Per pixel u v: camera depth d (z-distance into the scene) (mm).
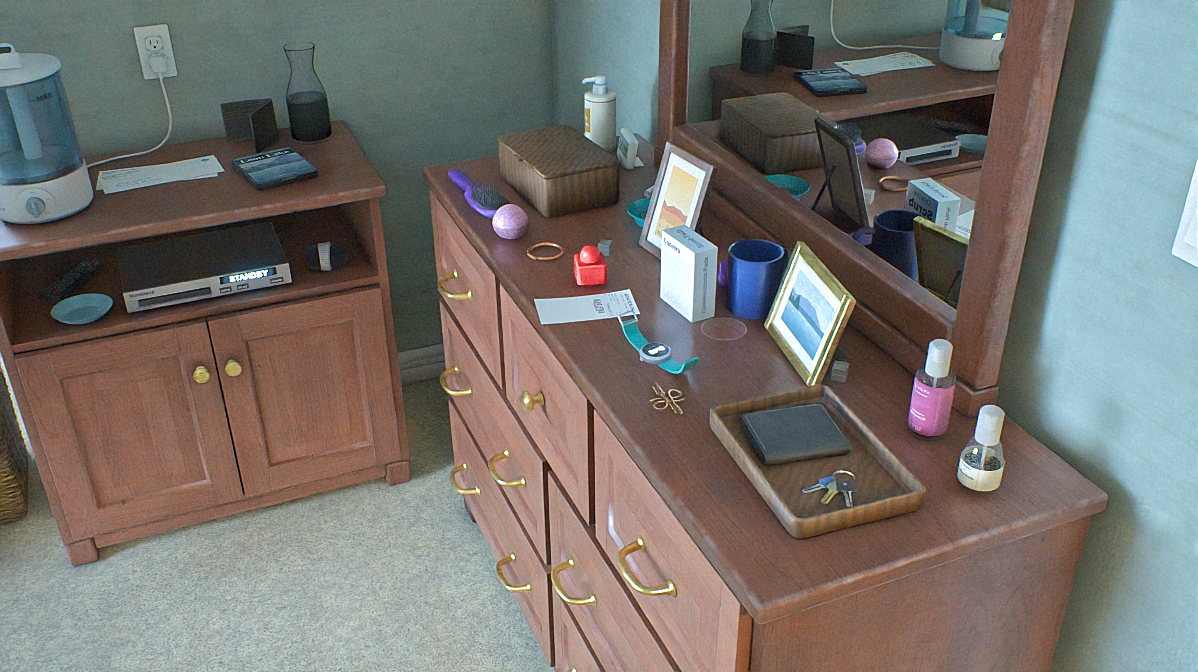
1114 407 1310
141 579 2426
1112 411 1314
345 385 2487
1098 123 1245
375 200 2325
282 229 2605
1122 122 1214
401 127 2747
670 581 1376
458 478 2512
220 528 2568
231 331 2318
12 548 2518
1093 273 1297
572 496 1701
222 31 2481
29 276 2429
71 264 2476
